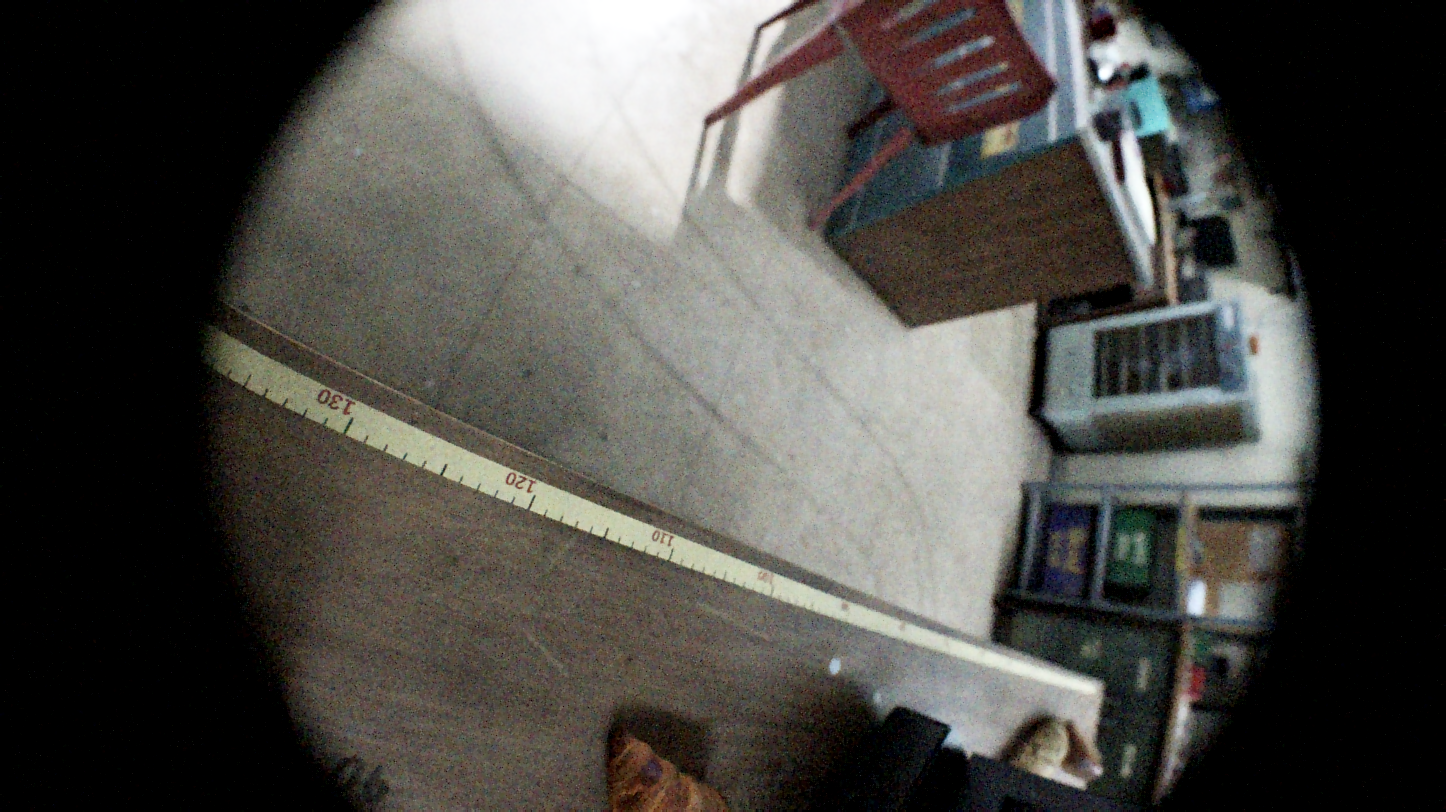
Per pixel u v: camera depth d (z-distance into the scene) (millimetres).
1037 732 687
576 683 283
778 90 1602
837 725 426
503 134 1021
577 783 276
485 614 254
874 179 1623
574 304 1110
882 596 1770
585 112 1149
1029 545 2466
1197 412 2174
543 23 1083
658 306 1252
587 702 286
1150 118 1430
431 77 919
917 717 425
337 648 207
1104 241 1308
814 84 1731
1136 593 2386
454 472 250
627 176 1217
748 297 1451
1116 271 1387
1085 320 2739
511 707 258
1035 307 2985
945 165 1374
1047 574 2476
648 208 1251
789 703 390
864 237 1620
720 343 1372
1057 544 2506
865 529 1731
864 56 1158
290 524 200
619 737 284
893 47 1090
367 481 224
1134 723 1708
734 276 1422
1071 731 737
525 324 1036
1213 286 2701
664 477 1230
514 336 1020
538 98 1073
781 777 380
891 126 1706
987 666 617
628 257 1206
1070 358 2662
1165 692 1683
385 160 866
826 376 1652
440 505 245
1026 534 2656
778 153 1578
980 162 1268
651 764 279
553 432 1061
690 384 1298
